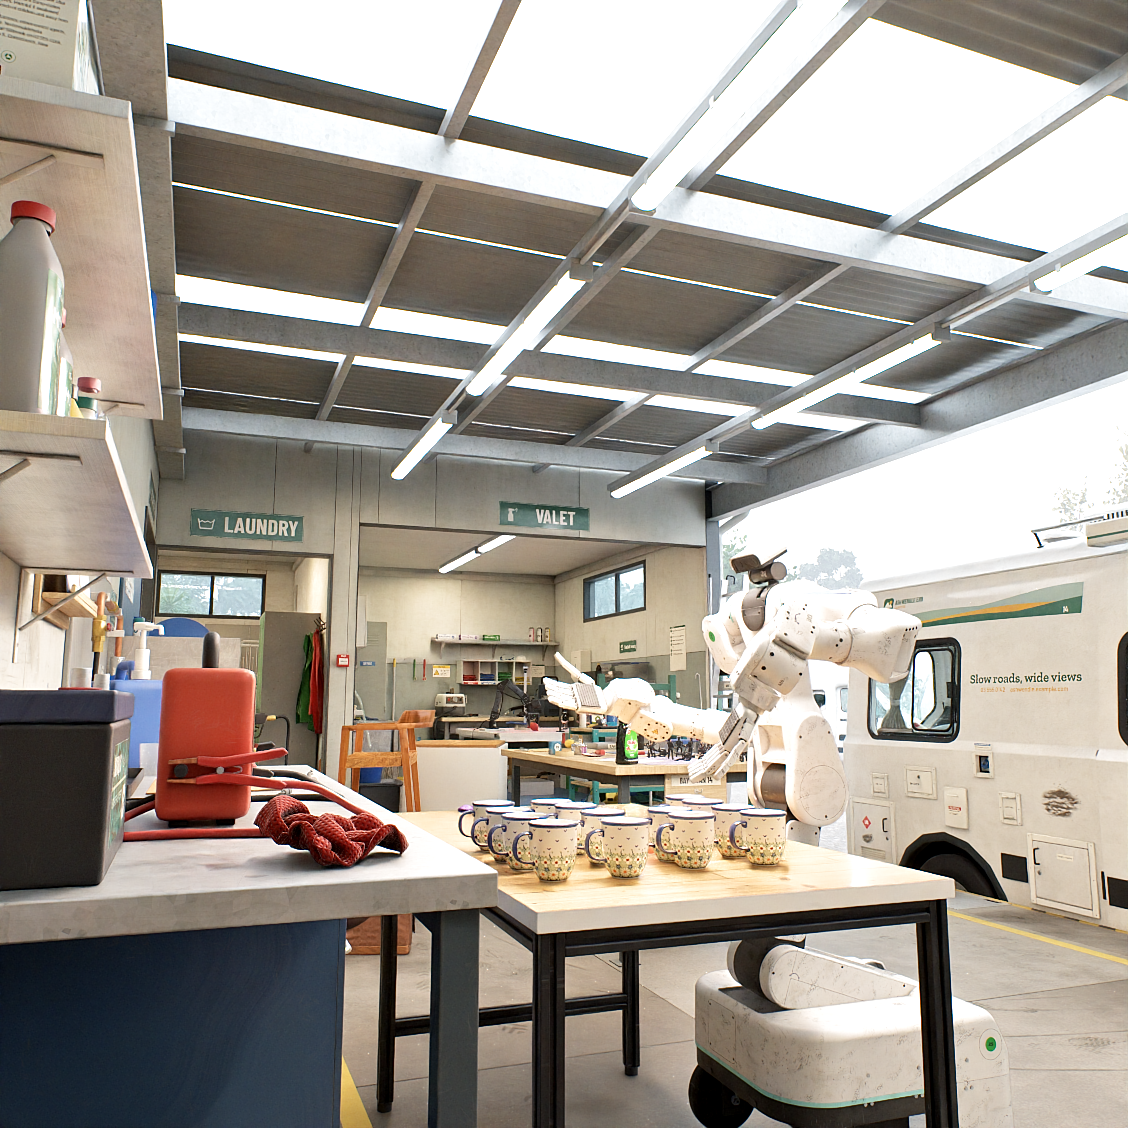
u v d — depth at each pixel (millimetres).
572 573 11043
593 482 7895
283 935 1503
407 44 2856
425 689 10908
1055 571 5298
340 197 3743
